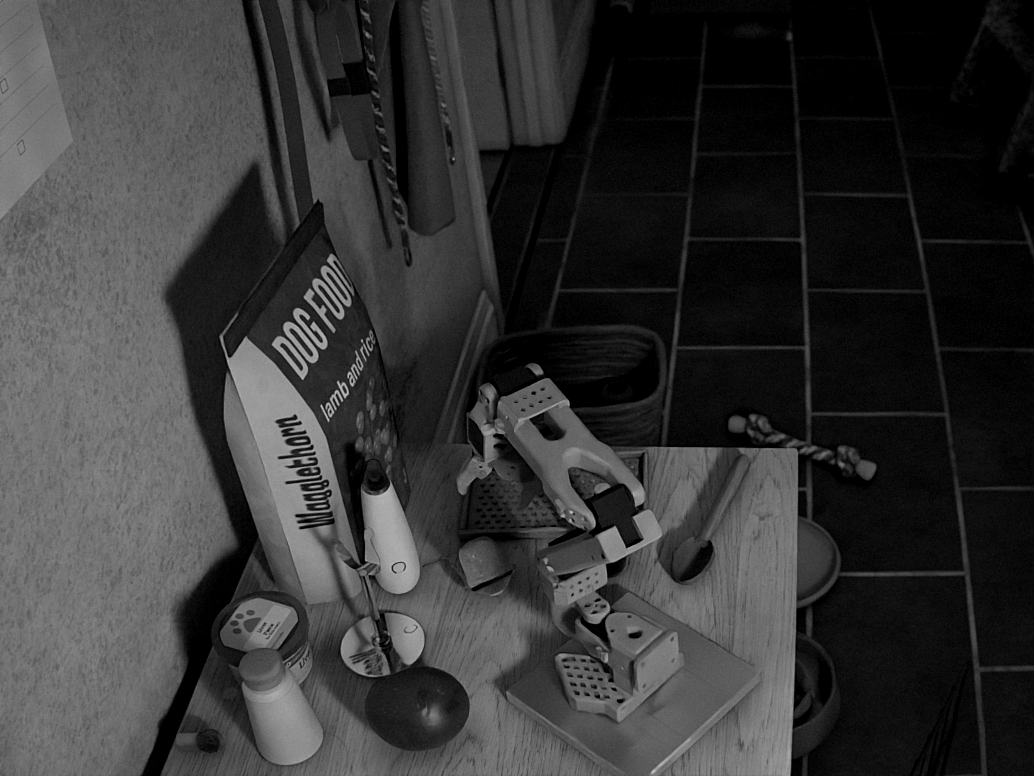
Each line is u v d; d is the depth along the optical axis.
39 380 0.989
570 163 3.261
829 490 2.209
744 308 2.671
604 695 1.108
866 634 1.941
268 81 1.449
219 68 1.315
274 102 1.470
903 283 2.678
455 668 1.193
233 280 1.370
